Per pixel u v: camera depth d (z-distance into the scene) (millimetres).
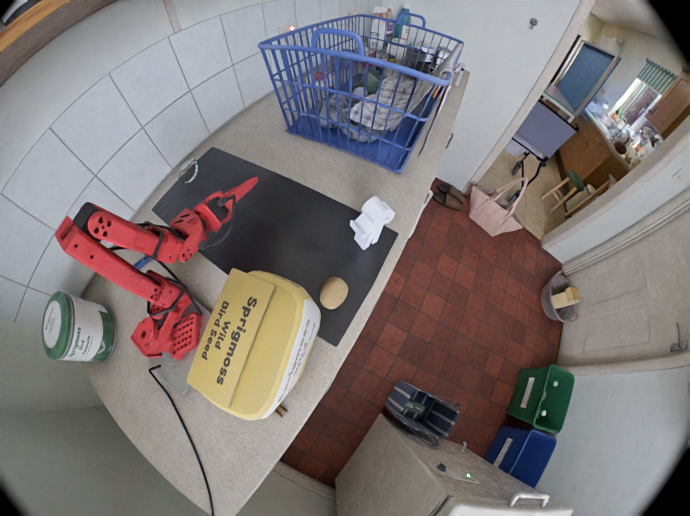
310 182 446
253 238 392
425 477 381
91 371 264
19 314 157
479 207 1378
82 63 135
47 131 140
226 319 151
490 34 592
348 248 387
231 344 143
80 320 222
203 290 353
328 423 984
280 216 411
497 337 1153
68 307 203
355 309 346
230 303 155
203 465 229
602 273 892
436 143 516
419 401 1022
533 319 1186
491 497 264
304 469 863
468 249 1400
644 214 507
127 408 250
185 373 283
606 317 736
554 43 404
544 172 1849
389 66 245
